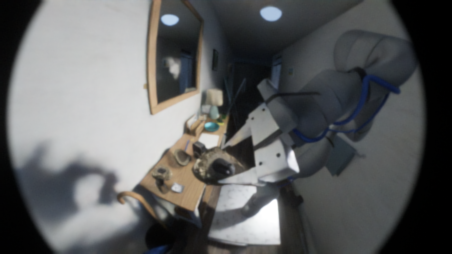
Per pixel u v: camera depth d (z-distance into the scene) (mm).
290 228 563
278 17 752
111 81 224
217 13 988
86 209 108
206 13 742
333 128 208
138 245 249
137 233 276
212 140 807
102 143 214
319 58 799
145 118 429
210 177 204
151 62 364
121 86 270
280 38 1416
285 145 118
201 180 212
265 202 292
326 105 75
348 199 272
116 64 224
